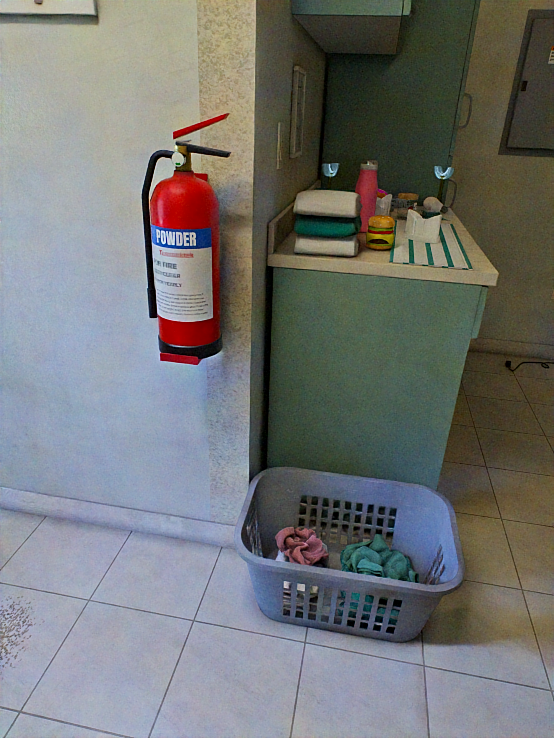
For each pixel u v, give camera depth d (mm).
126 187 1189
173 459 1519
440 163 2196
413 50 2039
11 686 1206
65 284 1329
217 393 1390
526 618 1430
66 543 1608
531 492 1925
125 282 1295
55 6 1038
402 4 1273
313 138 2023
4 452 1634
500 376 2806
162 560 1562
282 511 1590
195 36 1029
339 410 1539
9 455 1636
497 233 2805
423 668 1287
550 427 2349
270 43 1140
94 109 1126
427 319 1368
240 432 1432
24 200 1249
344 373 1482
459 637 1369
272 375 1529
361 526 1569
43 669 1245
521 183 2678
